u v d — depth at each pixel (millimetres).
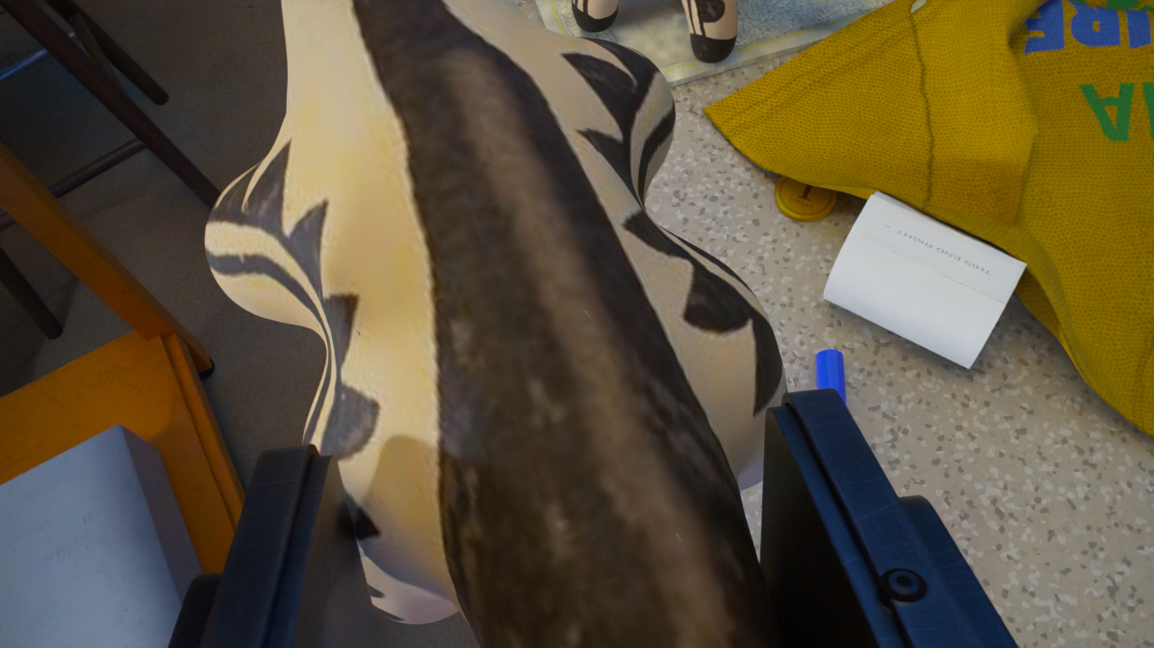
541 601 90
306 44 115
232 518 1192
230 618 80
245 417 1407
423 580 110
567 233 98
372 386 102
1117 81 402
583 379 92
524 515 90
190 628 90
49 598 1051
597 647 88
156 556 1061
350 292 103
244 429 1399
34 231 1066
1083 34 405
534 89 108
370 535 108
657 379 97
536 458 90
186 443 1231
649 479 91
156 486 1150
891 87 417
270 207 116
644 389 95
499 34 113
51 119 1712
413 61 106
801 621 98
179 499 1198
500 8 118
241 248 123
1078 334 355
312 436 113
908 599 76
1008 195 371
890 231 338
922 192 391
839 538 84
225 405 1419
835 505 88
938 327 335
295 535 90
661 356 99
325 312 110
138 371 1286
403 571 110
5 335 1514
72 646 1025
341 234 103
